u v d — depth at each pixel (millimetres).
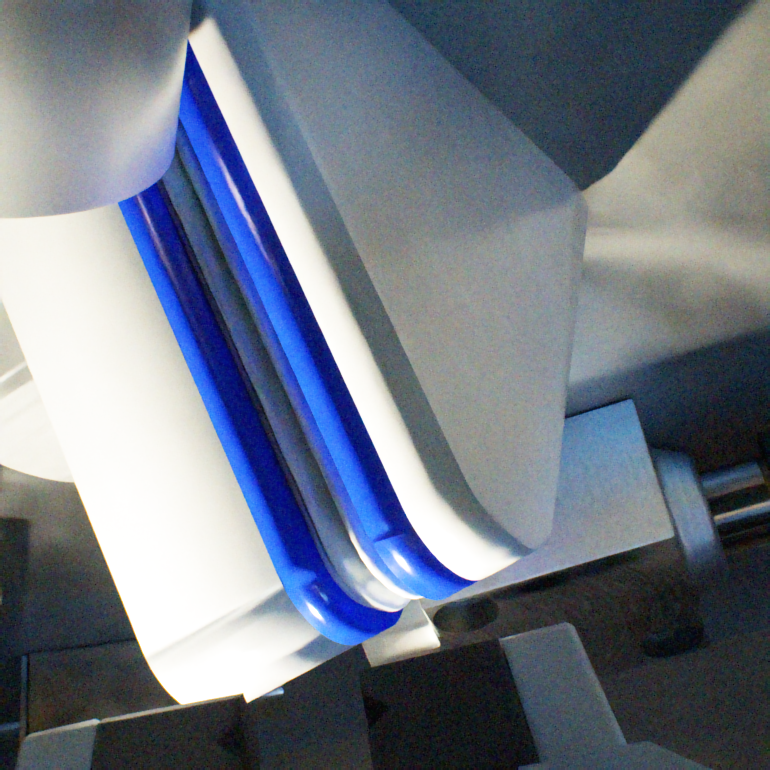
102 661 382
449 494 177
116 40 162
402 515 180
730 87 267
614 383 330
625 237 294
